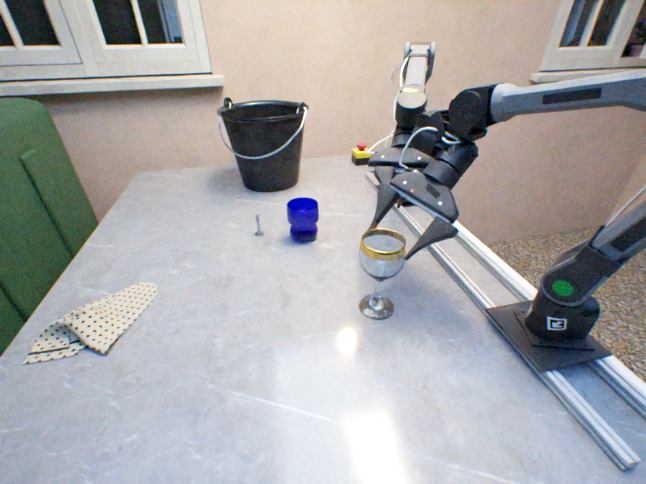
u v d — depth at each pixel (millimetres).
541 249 2202
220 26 1264
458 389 504
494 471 410
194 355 564
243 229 925
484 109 487
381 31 1410
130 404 490
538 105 437
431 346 574
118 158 1420
